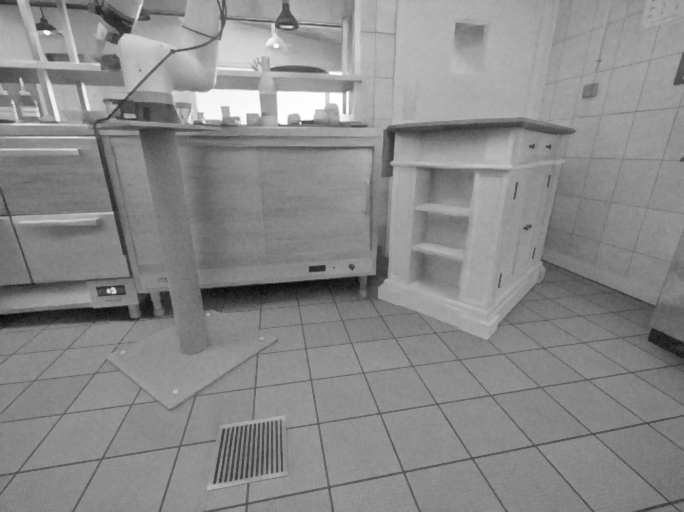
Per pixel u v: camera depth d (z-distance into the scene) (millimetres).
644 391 1116
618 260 1899
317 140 1469
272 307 1710
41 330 1496
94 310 1681
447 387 1135
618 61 1828
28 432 957
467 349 1350
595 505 759
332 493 787
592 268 2055
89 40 4585
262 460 868
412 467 850
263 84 1367
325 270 1682
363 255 1700
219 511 748
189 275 1208
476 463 861
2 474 833
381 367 1240
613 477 824
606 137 1921
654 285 1724
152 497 778
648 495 781
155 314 1619
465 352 1331
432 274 1744
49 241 1373
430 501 768
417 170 1510
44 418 1007
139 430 963
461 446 910
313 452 893
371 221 1664
